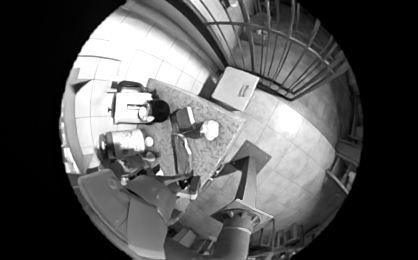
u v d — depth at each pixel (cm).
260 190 97.7
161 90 38.5
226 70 64.0
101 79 17.6
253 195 43.5
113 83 22.8
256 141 99.3
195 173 33.2
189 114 30.1
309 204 54.5
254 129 99.5
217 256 7.4
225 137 27.4
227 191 117.9
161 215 5.9
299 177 73.8
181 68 60.0
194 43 53.1
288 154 82.8
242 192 45.2
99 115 24.2
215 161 29.3
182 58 54.6
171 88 35.5
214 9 34.0
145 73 40.0
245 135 104.3
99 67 12.8
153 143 43.8
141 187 7.1
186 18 24.9
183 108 30.2
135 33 17.7
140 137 41.5
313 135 66.2
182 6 16.1
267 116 92.3
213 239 137.5
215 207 129.2
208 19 41.4
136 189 6.3
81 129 12.7
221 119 27.5
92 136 21.7
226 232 19.9
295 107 76.0
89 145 19.6
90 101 15.8
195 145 32.0
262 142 96.4
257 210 26.0
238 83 61.4
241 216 26.3
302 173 72.1
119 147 29.1
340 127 36.7
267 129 93.2
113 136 27.6
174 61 51.3
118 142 29.0
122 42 15.7
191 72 70.7
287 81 76.8
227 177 116.7
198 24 32.8
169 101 36.2
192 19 27.4
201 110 30.1
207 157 30.4
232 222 24.6
